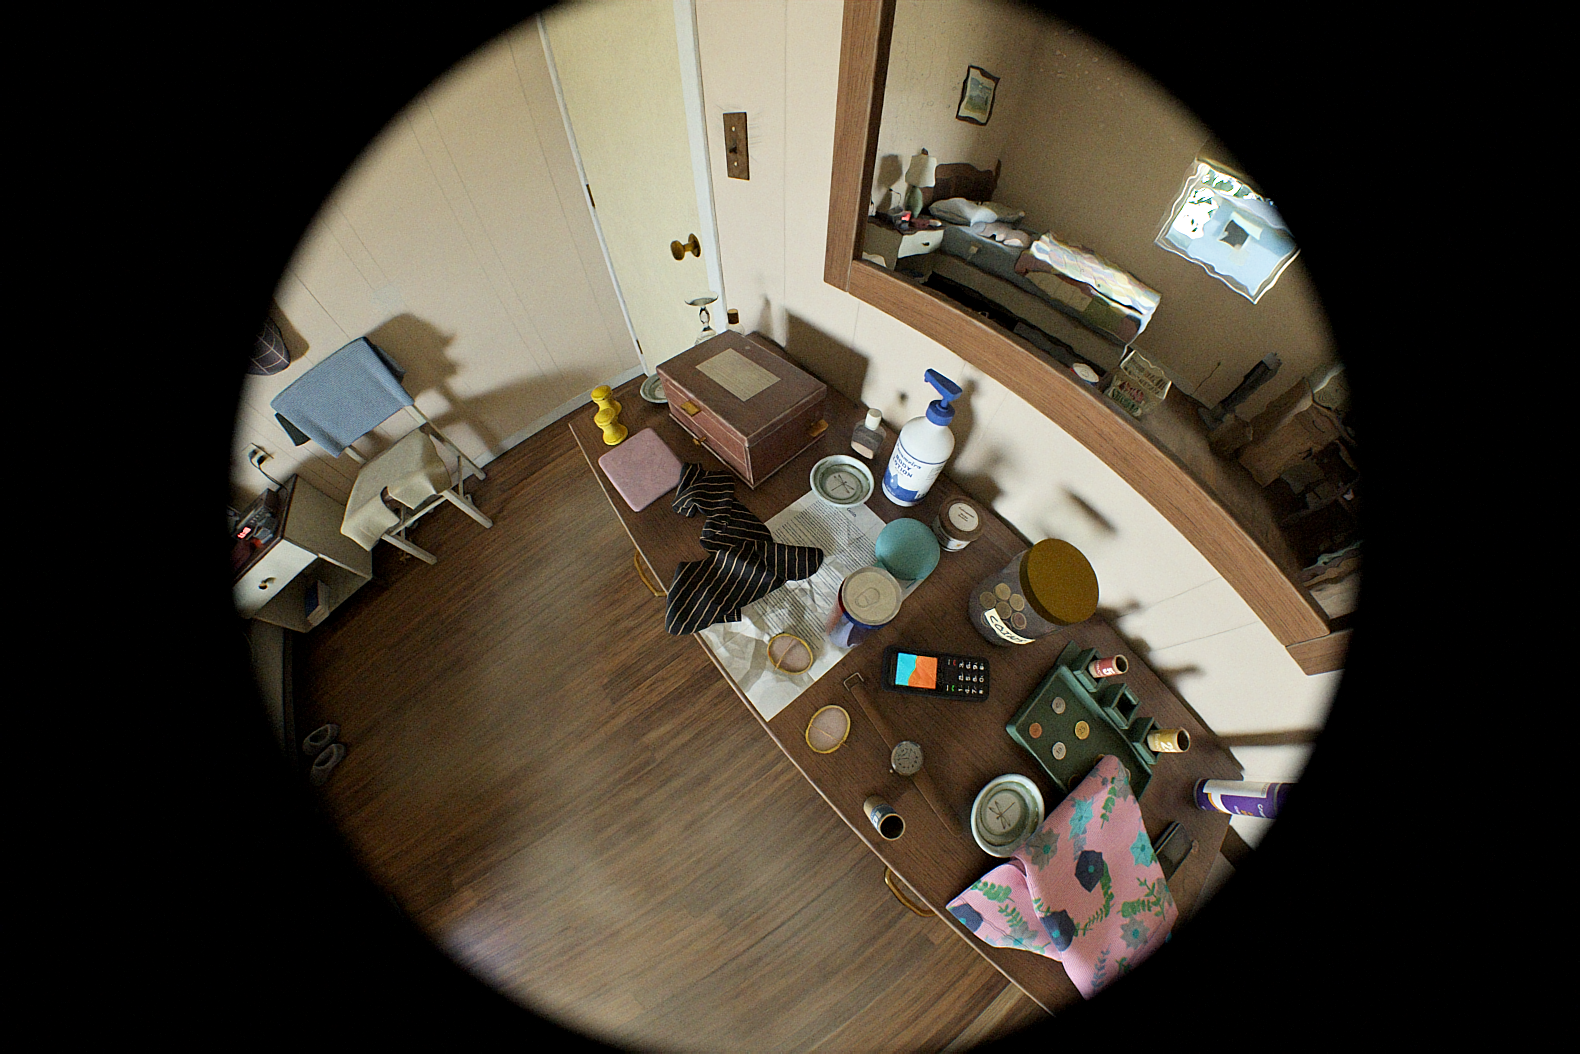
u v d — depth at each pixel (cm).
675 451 55.8
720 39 30.0
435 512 140.3
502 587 122.9
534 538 135.3
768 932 69.3
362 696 90.6
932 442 40.1
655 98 47.2
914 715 36.6
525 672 106.6
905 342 47.4
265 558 63.3
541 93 67.4
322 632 100.8
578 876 73.4
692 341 111.0
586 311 144.4
